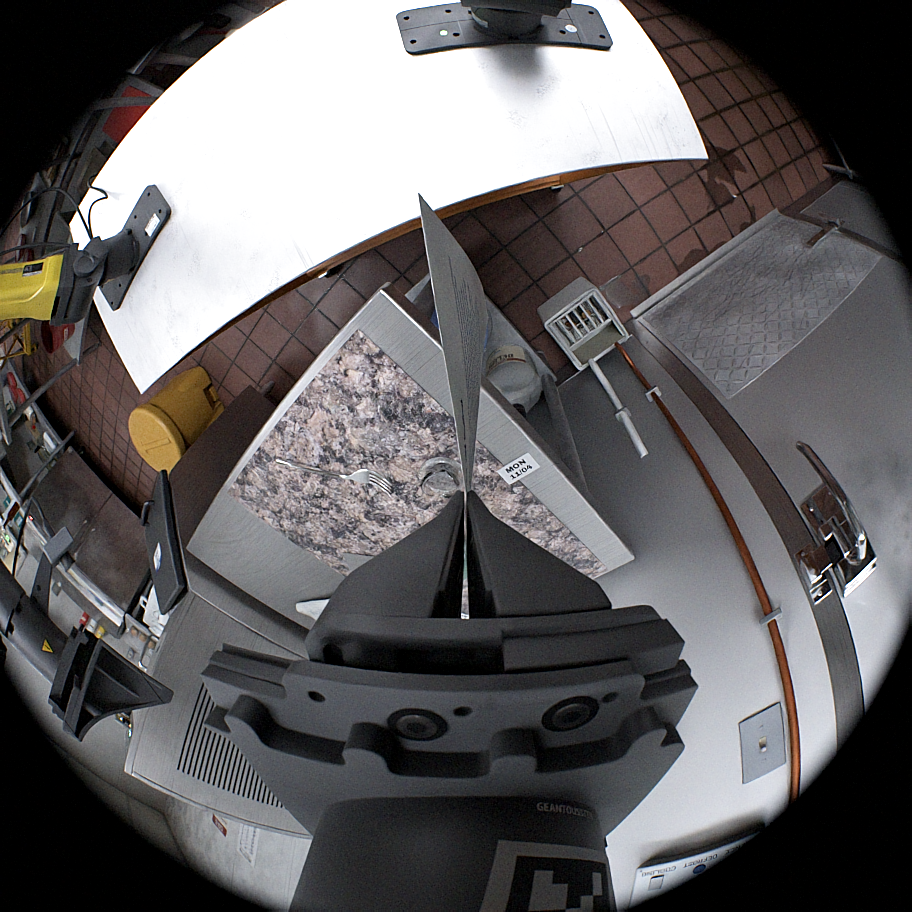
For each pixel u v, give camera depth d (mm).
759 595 361
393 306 373
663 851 158
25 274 124
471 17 141
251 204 284
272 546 666
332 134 241
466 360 162
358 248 918
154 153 218
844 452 339
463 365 154
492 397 431
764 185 683
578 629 51
